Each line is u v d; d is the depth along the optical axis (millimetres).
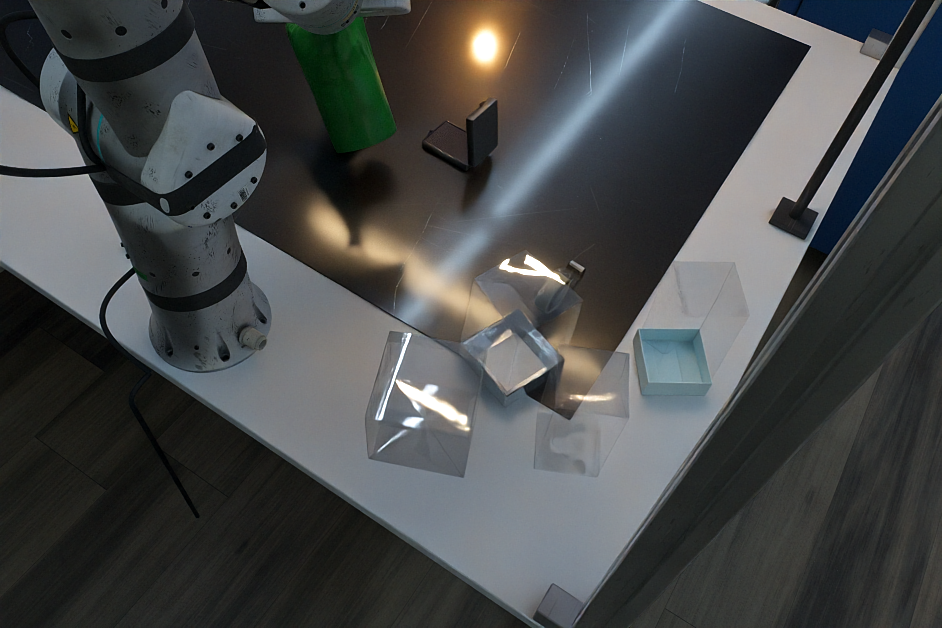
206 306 929
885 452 1916
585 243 1182
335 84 1129
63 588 1609
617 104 1372
